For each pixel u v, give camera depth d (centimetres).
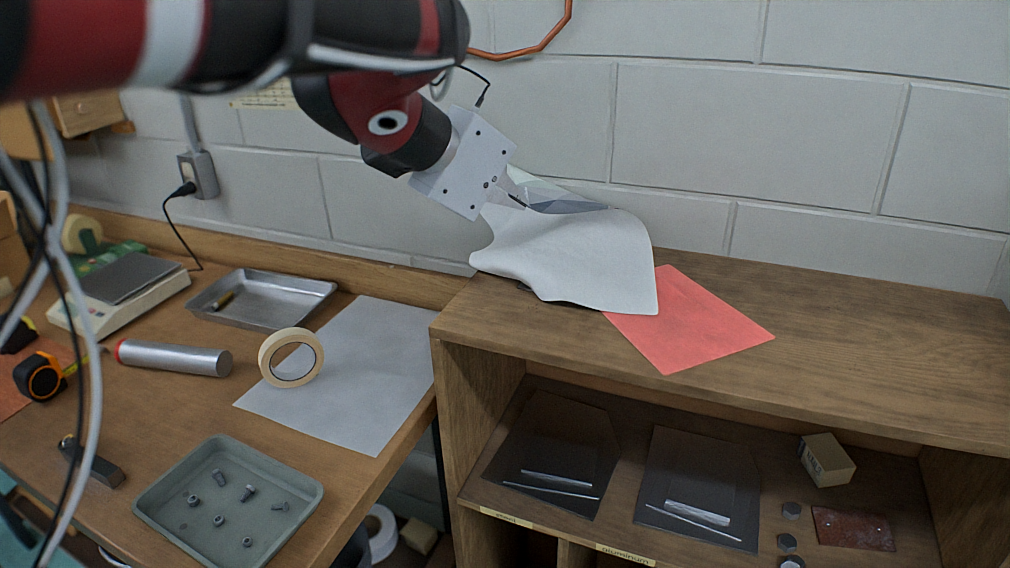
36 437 83.1
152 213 144.1
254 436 84.7
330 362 101.1
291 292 124.0
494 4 84.1
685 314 73.0
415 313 114.9
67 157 150.3
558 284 75.5
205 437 84.4
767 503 83.8
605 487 88.0
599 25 79.6
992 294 73.6
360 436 84.4
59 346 106.4
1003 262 71.2
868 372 60.9
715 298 76.3
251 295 123.3
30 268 31.8
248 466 78.7
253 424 87.1
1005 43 59.8
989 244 70.9
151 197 141.1
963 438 50.6
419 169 63.2
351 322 112.7
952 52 63.1
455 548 95.5
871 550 74.3
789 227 81.9
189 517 70.6
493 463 93.3
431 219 107.7
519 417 102.9
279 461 80.1
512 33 85.1
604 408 105.0
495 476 90.9
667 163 84.9
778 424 97.0
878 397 57.1
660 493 85.9
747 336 68.2
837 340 66.6
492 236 103.9
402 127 54.6
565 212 81.8
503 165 70.8
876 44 66.6
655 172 86.3
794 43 70.6
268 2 26.5
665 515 82.5
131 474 77.2
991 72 62.0
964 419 52.8
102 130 137.4
